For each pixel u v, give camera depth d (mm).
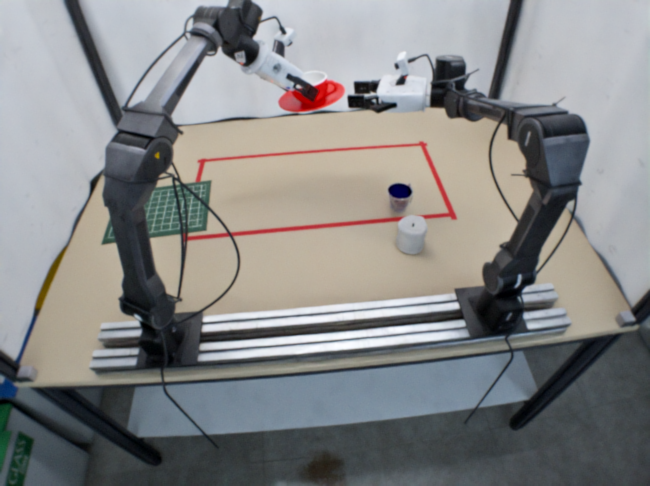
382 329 812
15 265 870
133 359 778
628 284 879
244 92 1396
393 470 1358
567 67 1035
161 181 1229
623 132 856
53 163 1022
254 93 1392
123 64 1259
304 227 1071
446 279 941
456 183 1176
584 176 1005
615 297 885
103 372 786
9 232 854
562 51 1043
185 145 1360
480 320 806
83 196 1165
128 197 569
